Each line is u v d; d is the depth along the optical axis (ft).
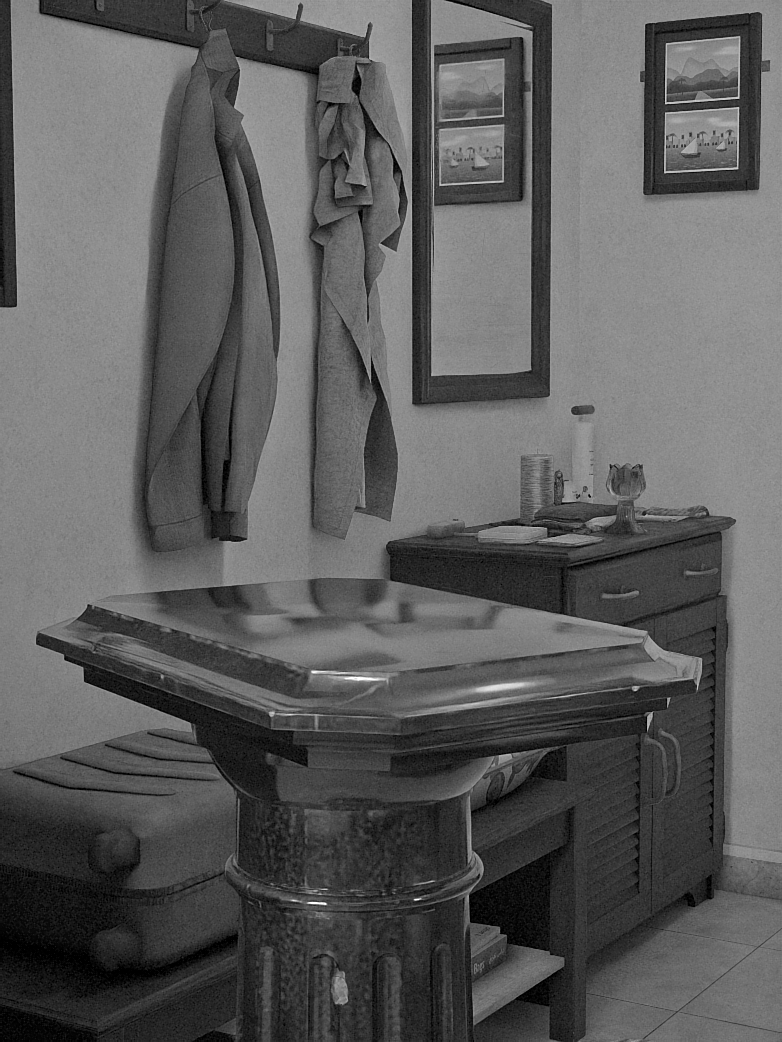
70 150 8.938
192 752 8.319
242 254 9.486
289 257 10.569
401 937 3.952
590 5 13.609
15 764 8.814
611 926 11.697
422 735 3.417
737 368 13.238
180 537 9.526
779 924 12.788
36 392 8.814
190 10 9.559
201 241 9.350
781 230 12.980
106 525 9.302
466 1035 4.116
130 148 9.321
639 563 11.798
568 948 10.564
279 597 4.451
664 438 13.583
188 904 7.422
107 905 7.343
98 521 9.248
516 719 3.534
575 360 13.847
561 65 13.411
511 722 3.528
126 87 9.271
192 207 9.355
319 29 10.615
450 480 12.301
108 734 9.394
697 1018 11.010
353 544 11.304
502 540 11.320
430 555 11.364
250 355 9.622
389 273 11.512
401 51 11.507
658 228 13.470
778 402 13.096
